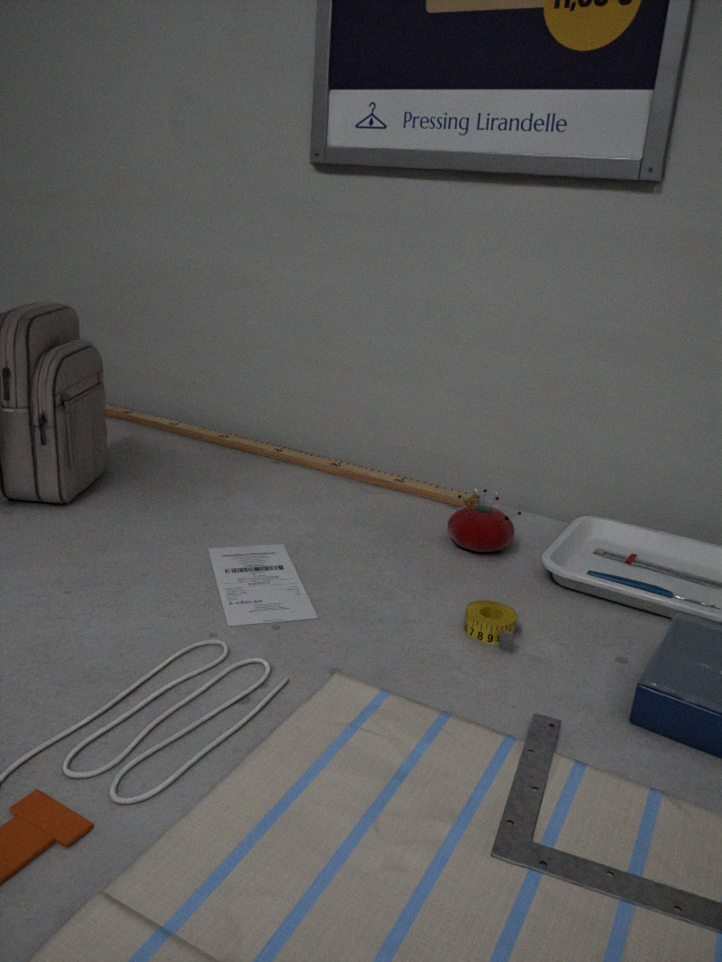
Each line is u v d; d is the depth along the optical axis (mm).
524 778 512
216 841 445
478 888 427
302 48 995
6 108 1287
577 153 855
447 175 943
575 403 935
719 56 773
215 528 866
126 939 380
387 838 457
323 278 1066
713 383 853
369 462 1105
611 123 830
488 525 836
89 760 503
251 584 746
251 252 1115
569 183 875
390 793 492
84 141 1220
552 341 930
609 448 929
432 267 983
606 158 836
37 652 614
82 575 740
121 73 1150
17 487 875
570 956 391
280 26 1003
